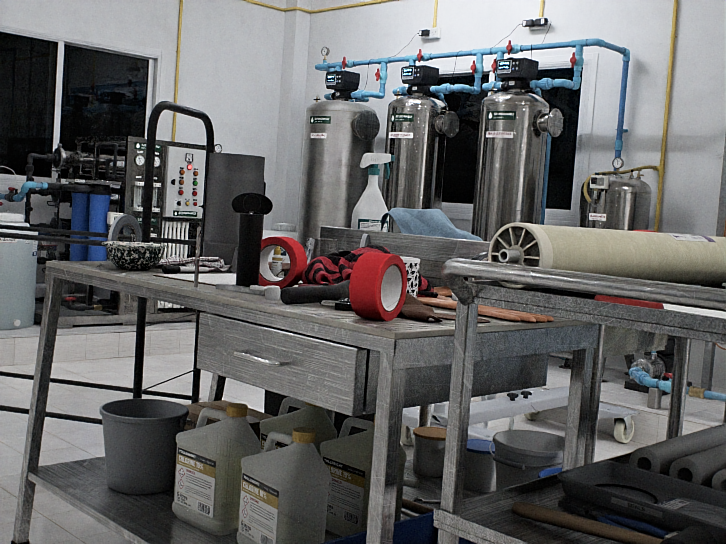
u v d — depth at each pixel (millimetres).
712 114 4799
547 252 1294
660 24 5010
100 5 6011
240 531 1894
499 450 2283
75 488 2214
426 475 2609
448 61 6109
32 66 5744
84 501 2127
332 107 5927
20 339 4759
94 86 6098
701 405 4218
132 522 2015
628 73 5152
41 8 5728
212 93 6715
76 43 5957
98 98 6128
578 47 4929
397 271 1527
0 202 5188
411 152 5432
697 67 4858
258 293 1767
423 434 2620
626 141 5162
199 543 1922
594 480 1603
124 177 5358
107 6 6048
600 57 5281
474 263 1224
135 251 2082
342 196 5968
